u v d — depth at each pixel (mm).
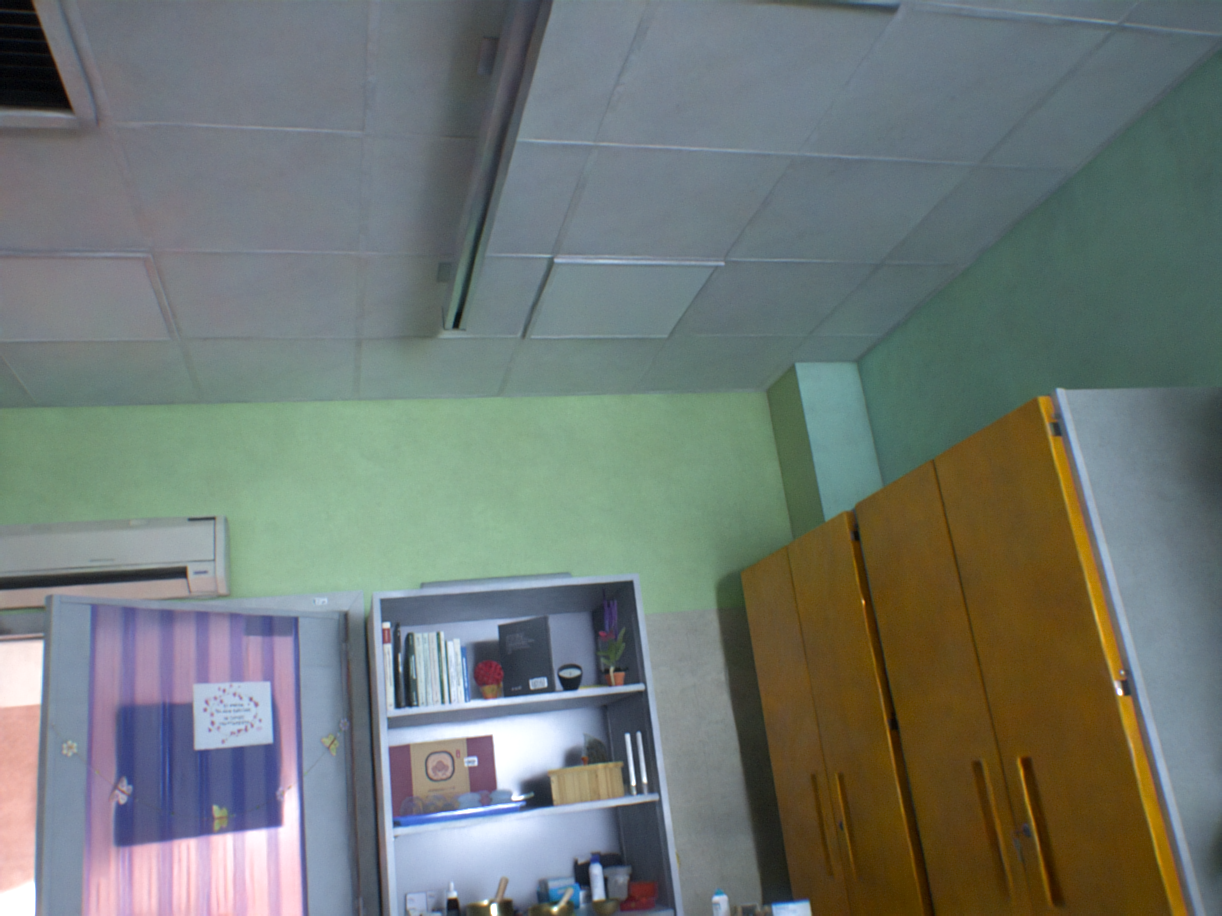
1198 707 2116
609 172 2835
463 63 2335
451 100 2455
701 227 3190
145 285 3081
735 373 4438
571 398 4439
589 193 2925
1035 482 2307
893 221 3304
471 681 3915
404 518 4080
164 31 2122
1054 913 2292
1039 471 2292
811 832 3468
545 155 2720
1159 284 2848
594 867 3657
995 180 3133
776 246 3371
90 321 3251
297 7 2107
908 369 4095
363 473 4097
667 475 4436
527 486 4256
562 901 3279
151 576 3632
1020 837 2400
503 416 4331
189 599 3775
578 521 4263
